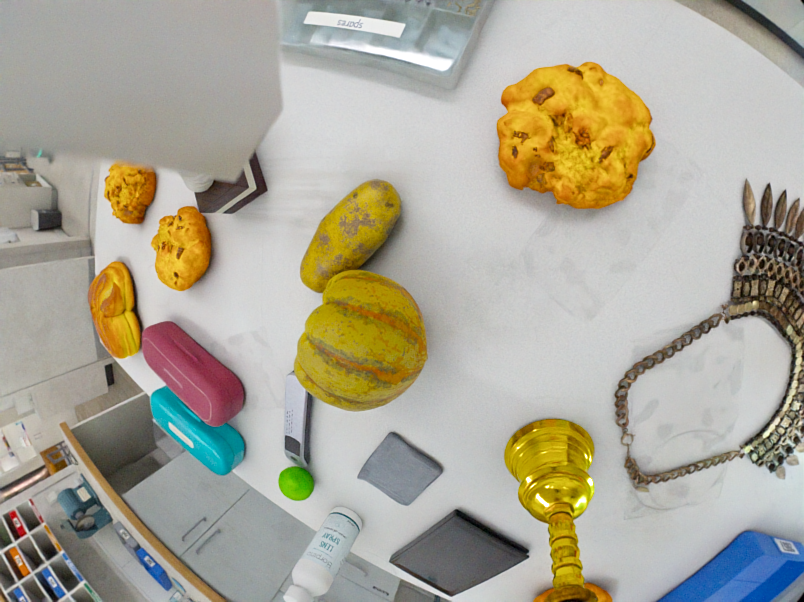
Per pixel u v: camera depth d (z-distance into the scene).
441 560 0.265
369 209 0.190
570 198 0.152
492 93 0.175
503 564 0.240
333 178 0.228
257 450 0.339
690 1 0.539
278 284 0.269
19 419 2.698
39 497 0.972
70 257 1.988
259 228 0.263
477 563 0.250
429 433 0.247
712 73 0.115
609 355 0.184
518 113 0.149
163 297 0.344
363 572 1.031
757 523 0.144
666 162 0.146
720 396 0.156
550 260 0.187
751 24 0.447
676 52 0.122
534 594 0.249
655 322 0.168
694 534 0.174
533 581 0.246
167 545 0.846
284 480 0.287
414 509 0.274
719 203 0.136
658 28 0.122
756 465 0.143
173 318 0.344
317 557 0.241
